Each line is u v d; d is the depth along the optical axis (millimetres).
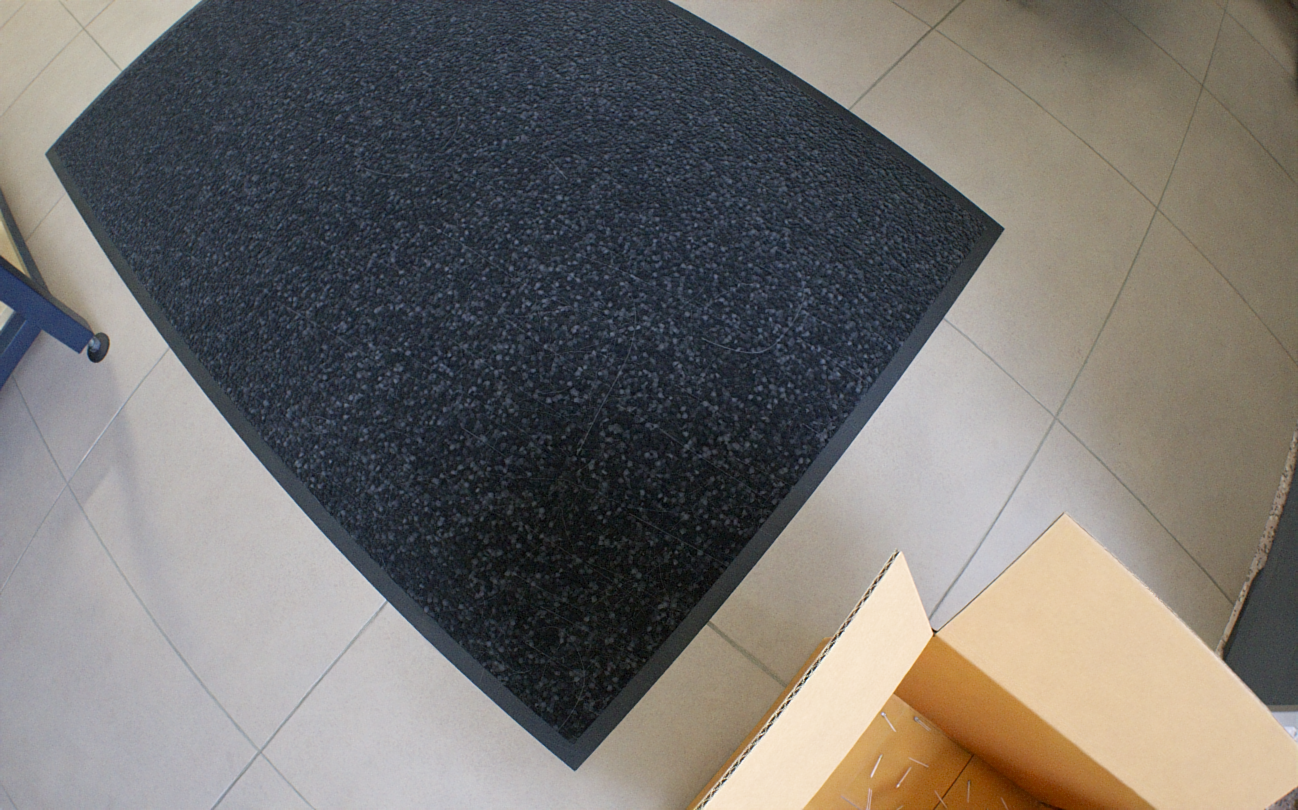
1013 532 860
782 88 1019
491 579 823
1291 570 756
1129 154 1040
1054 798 680
